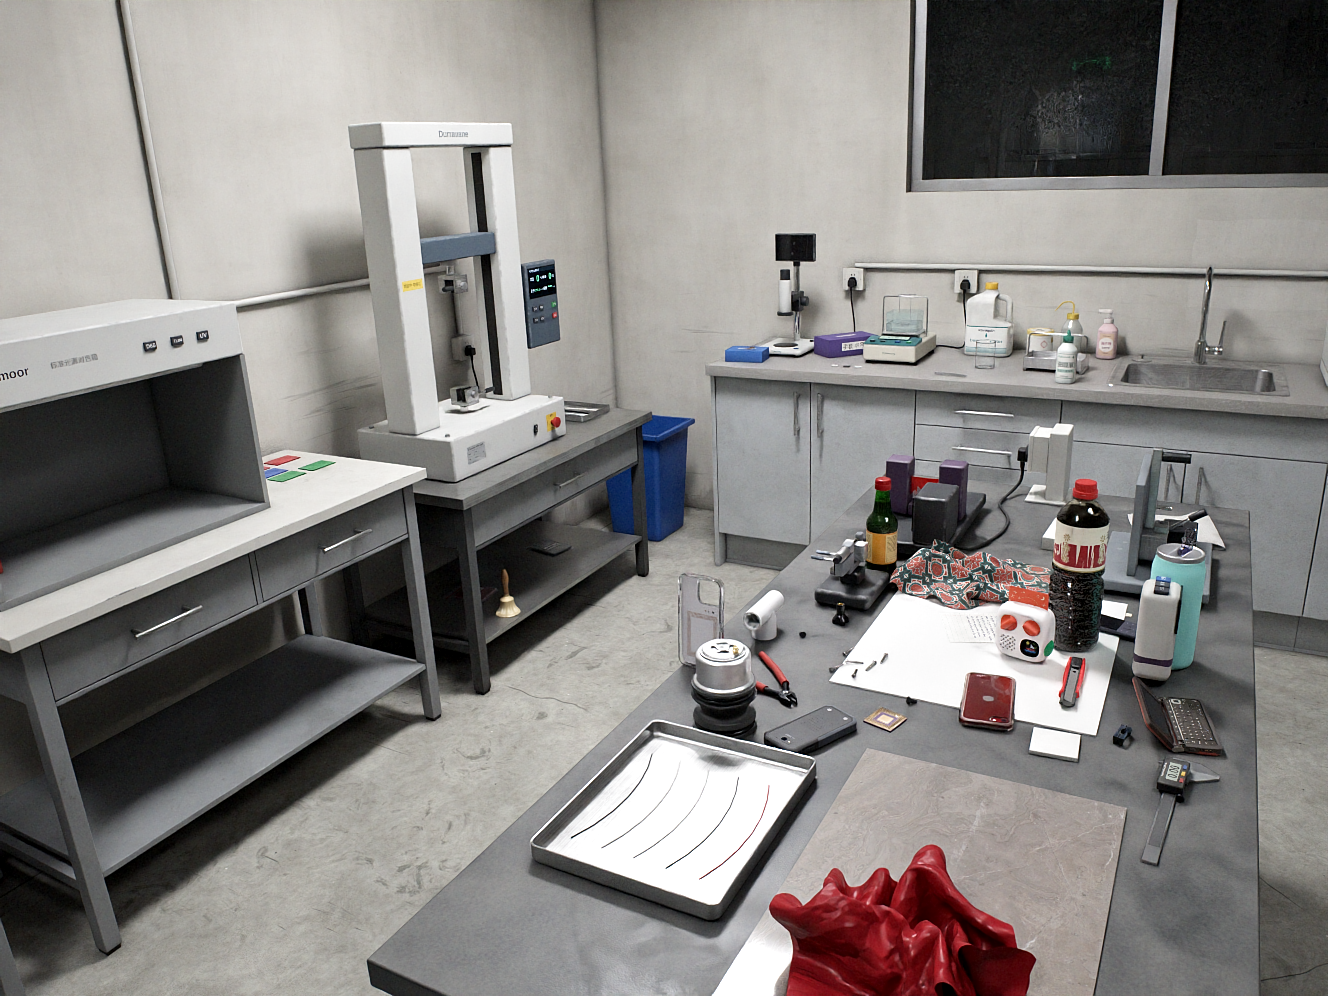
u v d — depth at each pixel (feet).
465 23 11.998
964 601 5.648
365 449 10.729
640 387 15.846
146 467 8.787
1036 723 4.495
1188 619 4.797
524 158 13.320
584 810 4.026
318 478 9.251
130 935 7.347
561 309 14.489
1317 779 8.534
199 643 9.734
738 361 12.820
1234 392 10.227
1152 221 11.756
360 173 9.637
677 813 3.983
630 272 15.315
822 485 12.597
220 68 9.178
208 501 8.530
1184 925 3.287
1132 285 12.067
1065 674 4.819
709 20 13.563
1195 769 4.095
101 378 7.027
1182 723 4.384
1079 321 12.480
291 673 9.833
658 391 15.710
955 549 6.262
